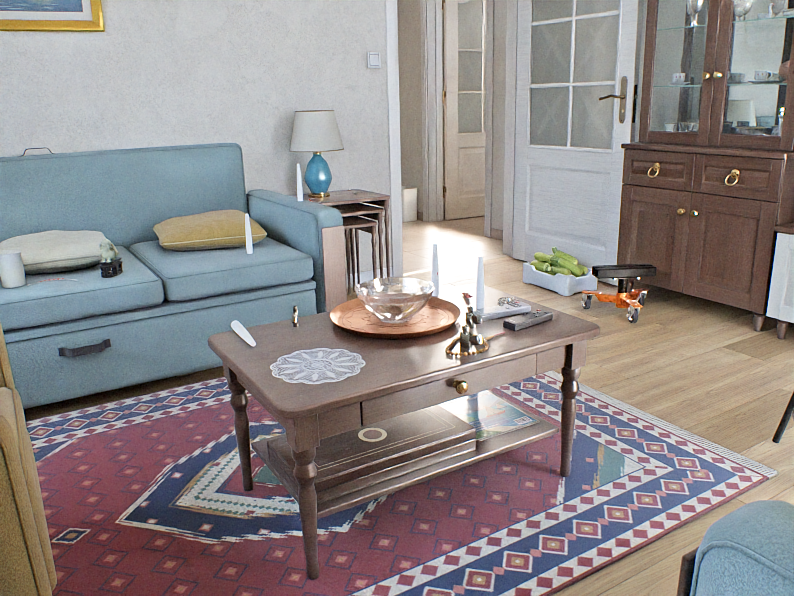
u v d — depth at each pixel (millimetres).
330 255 2739
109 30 2944
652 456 1979
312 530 1463
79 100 2949
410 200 5893
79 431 2220
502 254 4622
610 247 3767
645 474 1885
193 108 3213
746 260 2955
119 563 1567
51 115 2906
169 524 1714
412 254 4689
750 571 640
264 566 1550
